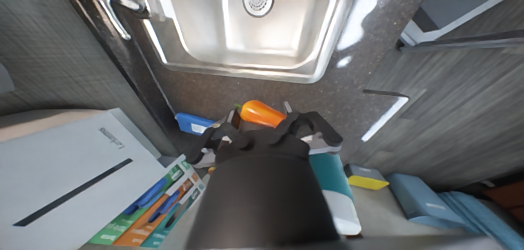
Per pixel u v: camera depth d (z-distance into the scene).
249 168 0.066
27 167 0.156
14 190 0.152
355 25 0.195
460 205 1.293
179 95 0.378
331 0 0.181
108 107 0.293
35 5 0.189
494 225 1.102
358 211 1.369
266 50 0.364
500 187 1.269
